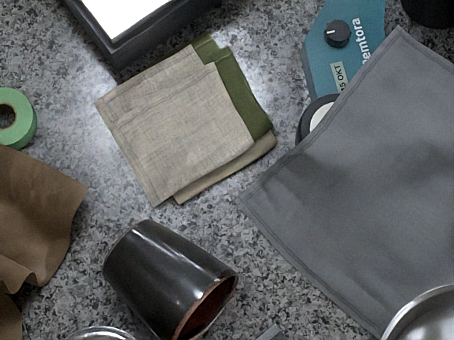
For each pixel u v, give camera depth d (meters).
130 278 0.923
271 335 0.978
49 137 1.024
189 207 1.007
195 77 1.024
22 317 0.984
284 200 1.004
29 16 1.054
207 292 0.901
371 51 1.001
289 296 0.987
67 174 1.016
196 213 1.006
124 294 0.933
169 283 0.908
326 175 0.978
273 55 1.043
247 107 1.014
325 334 0.978
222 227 1.002
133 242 0.930
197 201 1.008
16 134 1.002
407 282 0.988
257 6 1.055
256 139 1.011
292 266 0.993
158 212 1.006
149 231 0.938
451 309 0.954
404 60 1.003
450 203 1.005
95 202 1.009
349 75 0.995
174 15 0.998
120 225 1.004
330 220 1.001
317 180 0.985
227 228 1.002
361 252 0.995
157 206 1.008
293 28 1.049
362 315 0.981
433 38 1.045
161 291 0.908
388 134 0.979
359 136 0.976
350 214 1.001
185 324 0.971
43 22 1.052
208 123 1.013
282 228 1.001
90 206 1.008
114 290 0.989
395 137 0.979
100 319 0.983
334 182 0.983
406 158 0.988
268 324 0.981
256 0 1.056
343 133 0.976
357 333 0.978
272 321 0.981
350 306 0.983
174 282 0.907
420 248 0.995
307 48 1.000
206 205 1.007
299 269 0.991
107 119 1.026
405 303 0.983
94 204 1.009
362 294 0.985
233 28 1.049
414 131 0.983
